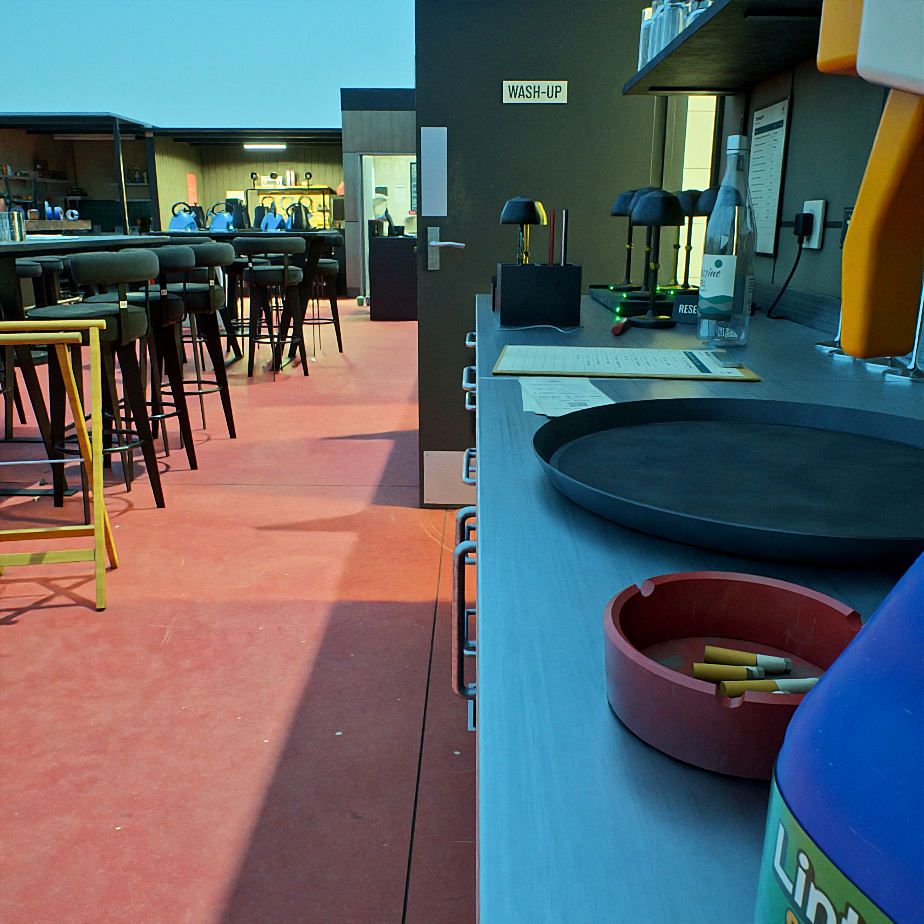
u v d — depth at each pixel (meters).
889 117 0.141
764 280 1.794
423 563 2.793
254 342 5.967
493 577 0.437
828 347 1.229
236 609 2.452
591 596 0.415
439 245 2.976
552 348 1.203
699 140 3.089
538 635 0.376
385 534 3.050
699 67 1.645
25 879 1.437
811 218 1.500
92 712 1.932
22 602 2.485
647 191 1.739
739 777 0.280
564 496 0.567
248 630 2.327
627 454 0.655
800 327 1.510
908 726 0.132
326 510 3.298
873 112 1.302
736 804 0.267
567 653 0.360
